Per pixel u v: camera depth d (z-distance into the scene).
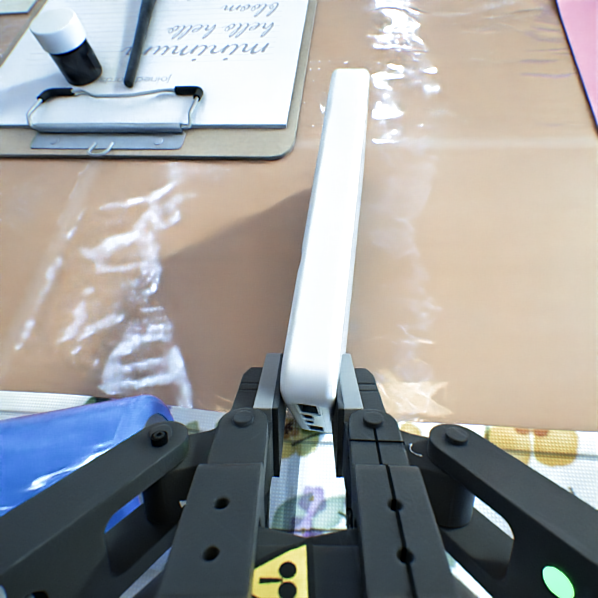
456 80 0.252
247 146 0.236
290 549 0.063
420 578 0.053
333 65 0.270
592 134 0.222
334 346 0.108
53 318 0.198
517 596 0.073
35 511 0.069
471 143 0.226
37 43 0.304
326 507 0.148
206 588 0.051
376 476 0.071
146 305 0.197
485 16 0.280
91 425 0.121
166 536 0.087
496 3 0.285
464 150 0.224
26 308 0.202
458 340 0.175
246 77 0.263
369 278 0.192
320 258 0.121
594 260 0.186
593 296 0.178
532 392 0.162
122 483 0.075
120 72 0.278
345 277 0.118
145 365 0.182
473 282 0.187
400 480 0.070
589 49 0.252
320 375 0.105
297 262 0.200
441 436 0.089
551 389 0.162
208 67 0.271
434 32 0.276
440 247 0.197
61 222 0.226
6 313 0.202
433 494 0.087
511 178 0.213
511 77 0.249
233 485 0.068
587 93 0.234
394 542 0.058
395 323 0.181
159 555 0.086
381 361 0.173
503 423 0.158
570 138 0.222
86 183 0.239
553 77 0.245
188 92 0.257
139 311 0.195
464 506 0.087
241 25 0.291
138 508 0.094
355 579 0.058
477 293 0.184
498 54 0.260
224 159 0.238
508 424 0.157
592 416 0.156
